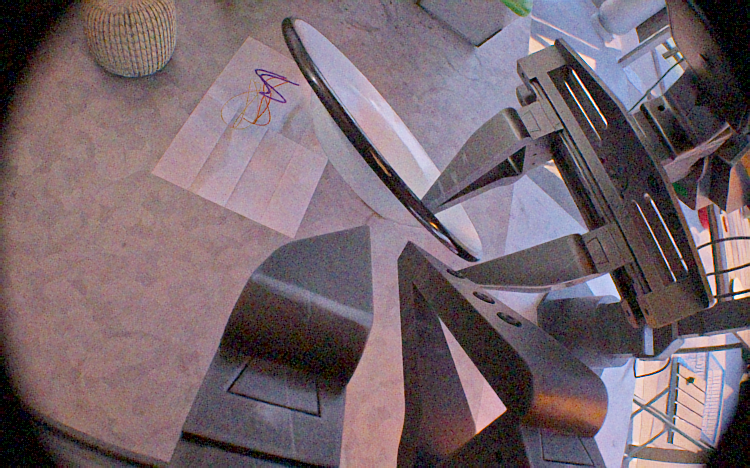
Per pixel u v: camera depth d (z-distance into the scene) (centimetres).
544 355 6.5
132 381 22.2
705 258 285.9
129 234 24.5
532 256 15.3
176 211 26.4
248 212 28.9
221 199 28.2
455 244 15.5
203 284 26.0
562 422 5.7
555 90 16.9
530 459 5.1
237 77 31.7
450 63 46.1
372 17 41.9
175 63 29.3
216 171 28.6
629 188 15.9
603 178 15.2
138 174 25.8
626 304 16.0
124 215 24.6
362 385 29.4
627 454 157.9
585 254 14.1
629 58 294.6
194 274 25.9
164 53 26.5
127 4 21.5
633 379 67.4
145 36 23.4
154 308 24.0
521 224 63.1
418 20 45.7
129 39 22.8
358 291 5.9
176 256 25.6
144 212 25.3
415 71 42.5
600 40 300.7
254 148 30.6
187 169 27.6
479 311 7.6
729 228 132.8
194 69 30.0
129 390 21.9
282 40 35.0
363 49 39.7
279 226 29.8
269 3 35.6
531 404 5.5
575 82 17.2
